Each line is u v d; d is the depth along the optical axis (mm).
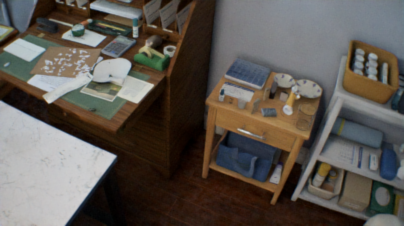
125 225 1473
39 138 1186
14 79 1372
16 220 926
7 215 934
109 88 1364
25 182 1037
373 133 1587
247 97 1590
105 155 1158
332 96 1647
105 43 1606
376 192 1759
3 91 2107
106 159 1146
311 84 1678
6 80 1371
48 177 1064
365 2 1346
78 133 2140
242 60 1768
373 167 1516
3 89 2121
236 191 1902
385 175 1457
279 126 1464
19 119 1247
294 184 1954
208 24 1669
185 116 1823
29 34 1645
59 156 1135
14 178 1042
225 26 1742
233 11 1669
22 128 1214
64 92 1322
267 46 1706
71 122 2045
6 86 2146
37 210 966
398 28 1338
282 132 1496
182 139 1912
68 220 957
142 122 1718
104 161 1139
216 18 1735
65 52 1528
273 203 1838
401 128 1620
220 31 1773
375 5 1331
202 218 1760
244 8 1633
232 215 1783
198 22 1535
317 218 1779
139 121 1724
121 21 1760
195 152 2098
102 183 1137
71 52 1531
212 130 1678
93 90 1349
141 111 1347
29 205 974
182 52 1483
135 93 1352
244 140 1858
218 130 2201
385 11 1324
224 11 1690
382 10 1328
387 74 1409
